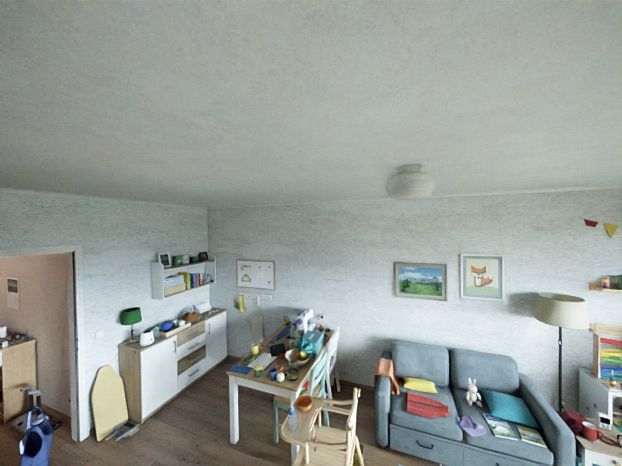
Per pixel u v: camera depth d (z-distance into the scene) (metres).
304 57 0.523
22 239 2.132
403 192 1.425
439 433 2.140
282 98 0.688
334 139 1.016
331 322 3.393
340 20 0.430
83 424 2.522
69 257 2.489
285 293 3.646
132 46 0.484
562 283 2.490
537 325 2.569
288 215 3.607
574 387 2.469
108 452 2.371
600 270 2.384
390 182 1.481
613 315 2.356
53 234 2.322
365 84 0.625
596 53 0.523
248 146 1.089
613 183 2.254
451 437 2.107
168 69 0.556
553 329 2.522
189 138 0.982
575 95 0.693
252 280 3.840
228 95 0.668
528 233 2.583
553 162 1.449
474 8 0.410
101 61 0.526
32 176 1.628
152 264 3.200
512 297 2.643
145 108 0.734
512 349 2.650
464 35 0.468
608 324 2.370
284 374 2.360
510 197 2.634
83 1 0.388
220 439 2.500
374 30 0.453
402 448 2.273
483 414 2.236
